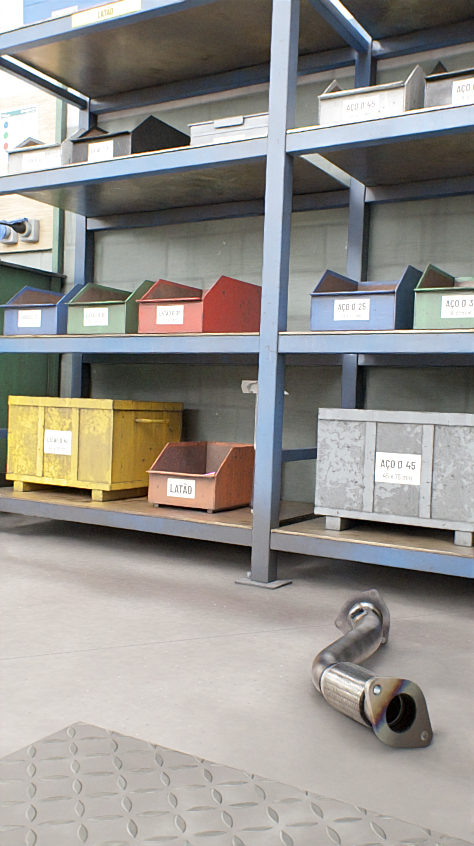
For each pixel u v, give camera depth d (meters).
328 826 0.719
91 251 2.947
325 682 1.169
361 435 1.943
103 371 2.948
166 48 2.462
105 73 2.668
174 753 0.853
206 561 2.241
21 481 2.520
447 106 1.733
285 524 2.572
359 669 1.140
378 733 1.032
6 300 2.802
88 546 2.401
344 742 1.071
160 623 1.604
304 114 2.526
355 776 0.975
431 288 1.838
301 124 2.532
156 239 2.821
